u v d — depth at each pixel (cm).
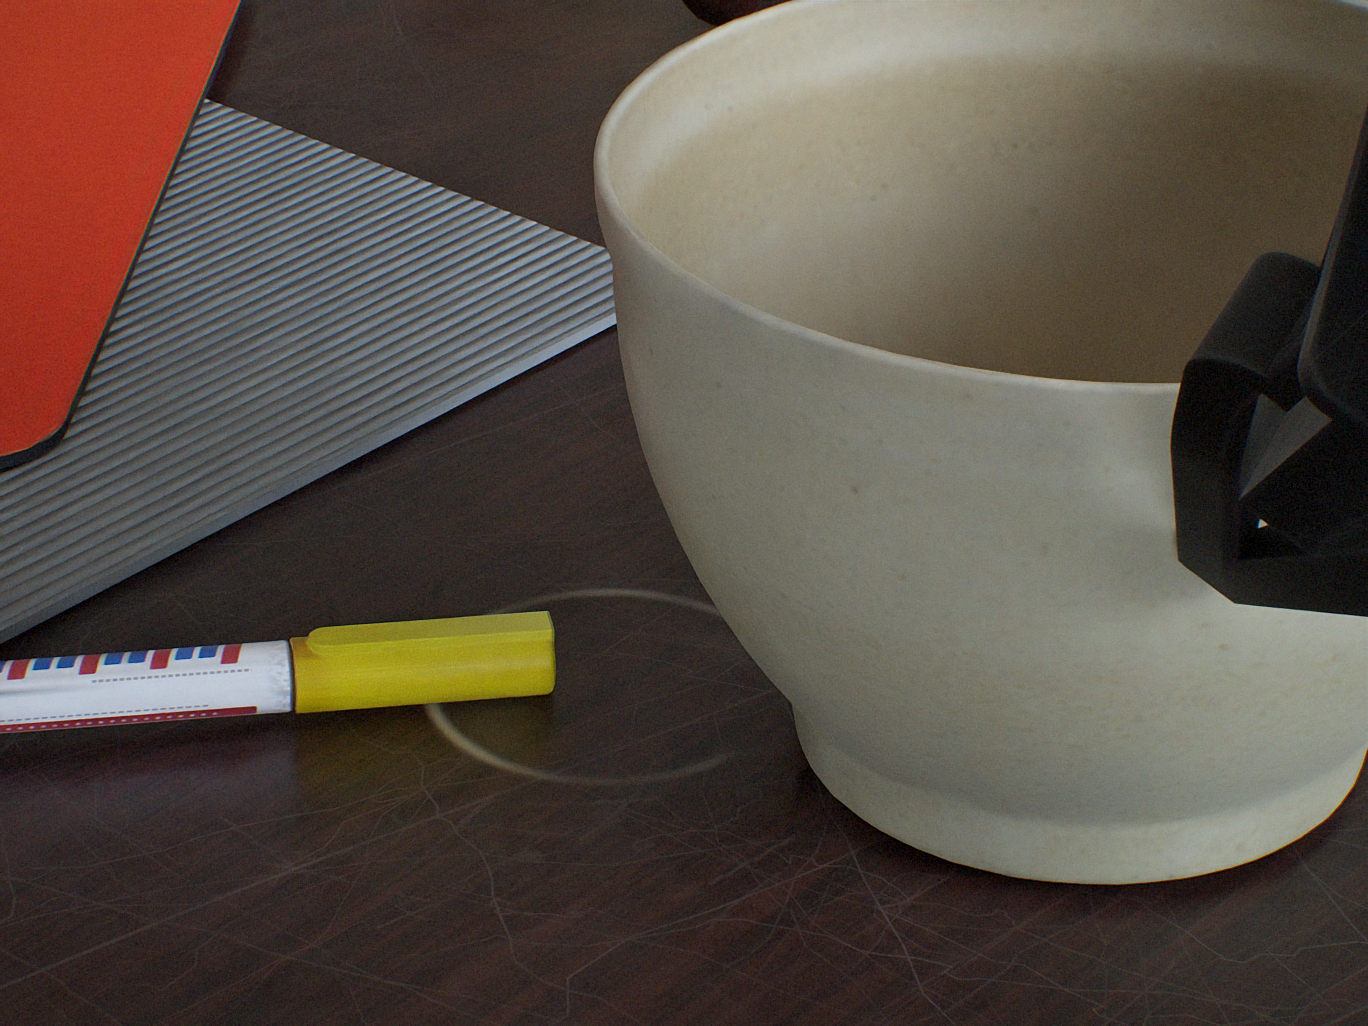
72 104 86.1
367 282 79.0
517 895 60.6
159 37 89.5
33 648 67.1
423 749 64.3
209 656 64.2
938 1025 57.7
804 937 59.6
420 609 68.2
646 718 65.1
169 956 59.2
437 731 64.8
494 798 63.0
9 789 63.2
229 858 61.5
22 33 89.7
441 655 64.7
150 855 61.5
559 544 70.3
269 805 62.8
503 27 91.9
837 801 62.9
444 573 69.3
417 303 78.1
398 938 59.6
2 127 85.0
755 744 64.4
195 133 85.5
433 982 58.6
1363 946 59.4
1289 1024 57.7
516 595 68.7
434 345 76.5
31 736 64.6
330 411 74.0
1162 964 59.0
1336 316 42.1
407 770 63.7
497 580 69.1
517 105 87.8
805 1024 57.7
